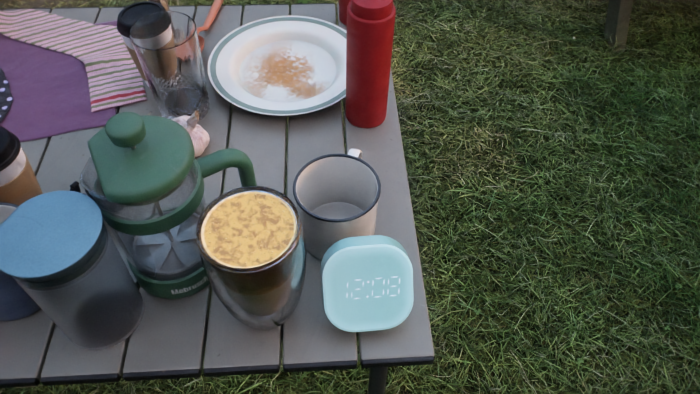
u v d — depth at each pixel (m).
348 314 0.541
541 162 1.656
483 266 1.436
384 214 0.656
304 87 0.785
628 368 1.274
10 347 0.545
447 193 1.583
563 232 1.508
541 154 1.670
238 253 0.452
